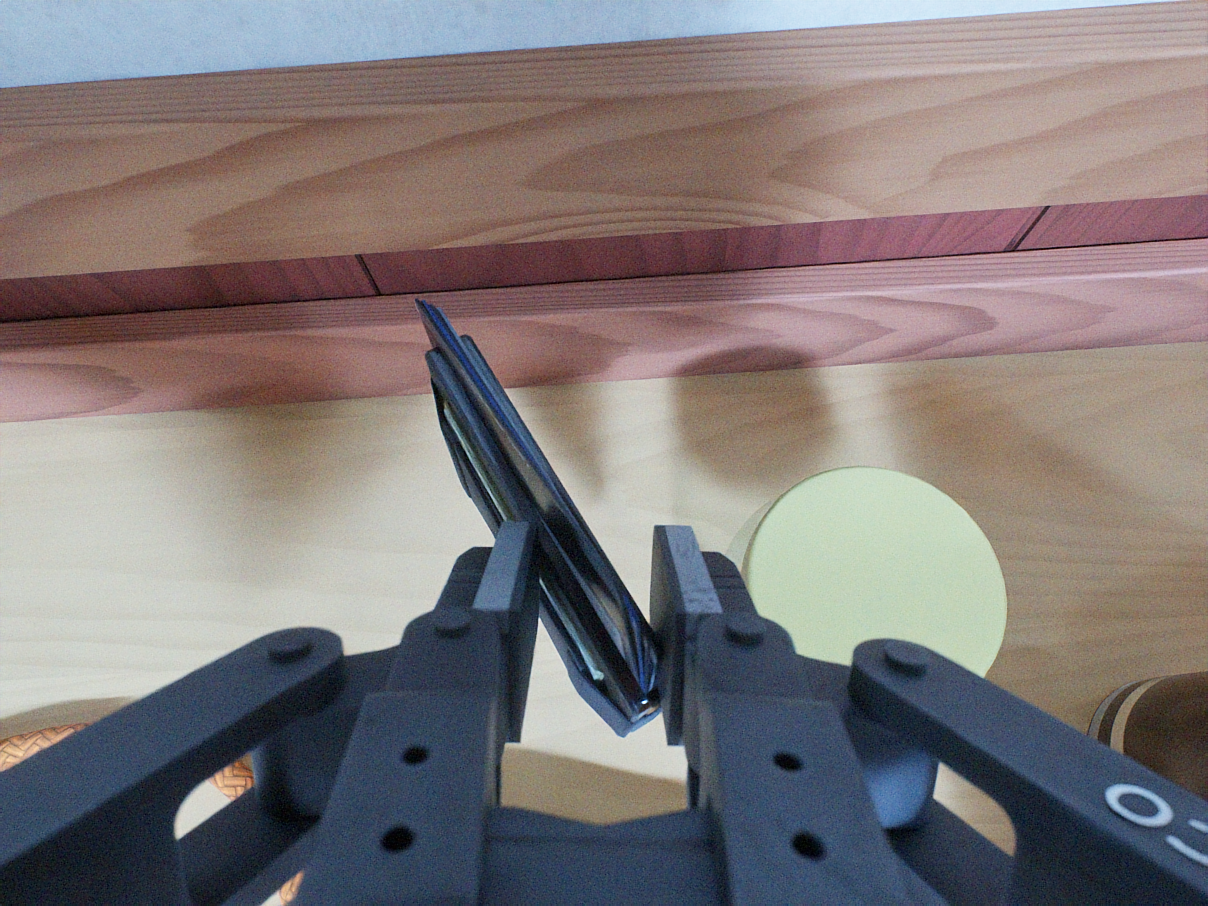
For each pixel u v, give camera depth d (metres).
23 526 0.266
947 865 0.080
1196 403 0.266
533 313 0.233
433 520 0.261
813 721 0.065
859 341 0.259
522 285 0.239
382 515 0.262
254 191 0.179
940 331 0.256
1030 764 0.068
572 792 0.226
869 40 0.161
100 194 0.177
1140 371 0.272
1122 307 0.247
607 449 0.268
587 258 0.227
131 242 0.194
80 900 0.060
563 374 0.269
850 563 0.167
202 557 0.259
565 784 0.227
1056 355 0.276
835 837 0.052
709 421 0.271
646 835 0.061
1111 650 0.236
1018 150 0.181
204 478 0.270
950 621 0.161
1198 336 0.270
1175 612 0.239
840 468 0.176
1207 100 0.170
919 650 0.084
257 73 0.164
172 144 0.164
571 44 0.166
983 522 0.253
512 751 0.231
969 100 0.166
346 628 0.248
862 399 0.272
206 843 0.080
